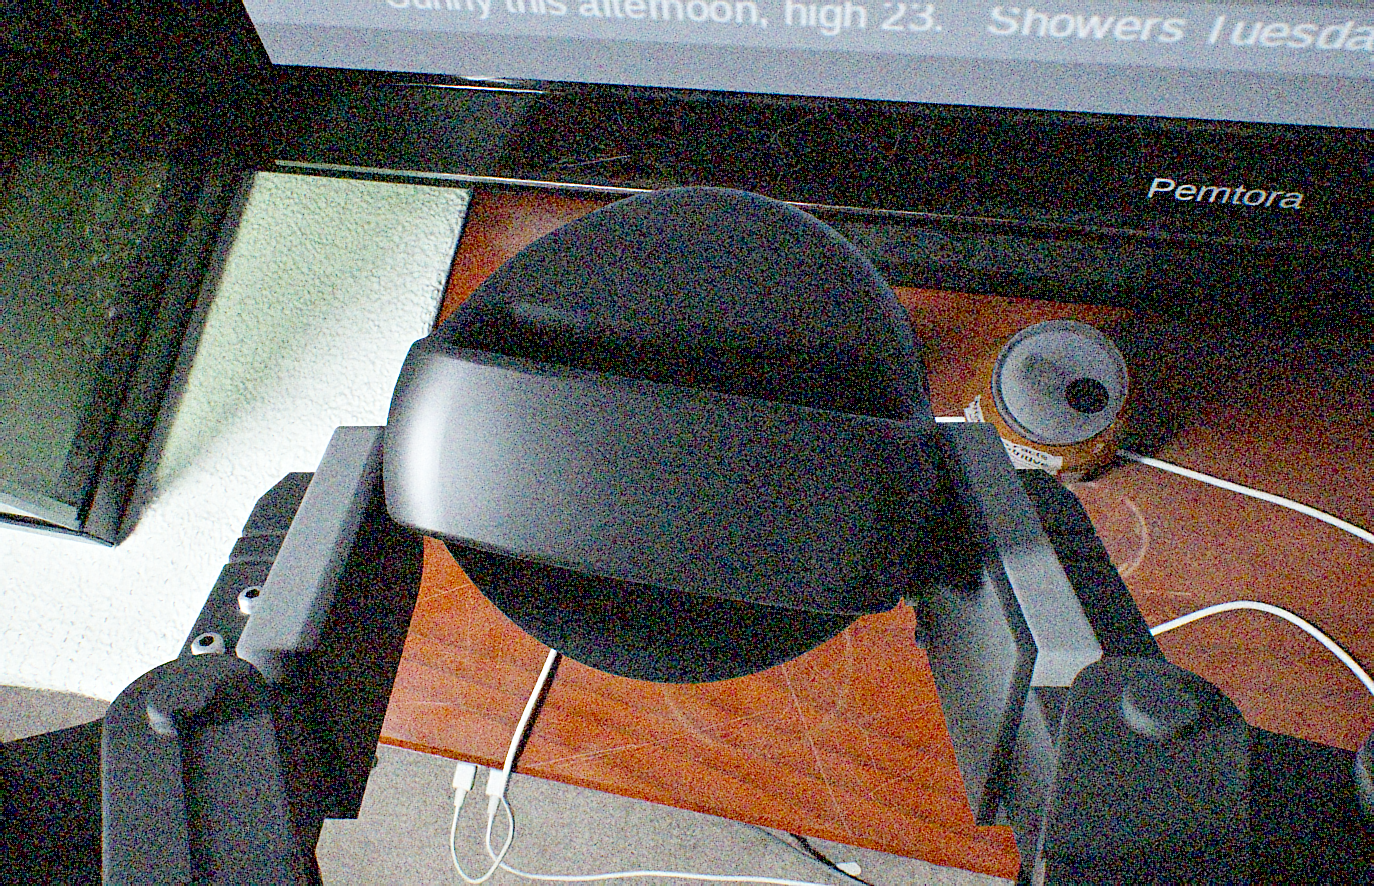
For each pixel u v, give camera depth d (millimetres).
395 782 1129
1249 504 498
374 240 623
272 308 622
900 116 489
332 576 97
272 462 590
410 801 1120
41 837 79
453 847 815
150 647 568
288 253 632
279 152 609
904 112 487
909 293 559
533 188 585
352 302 613
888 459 91
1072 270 535
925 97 483
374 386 593
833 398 116
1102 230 516
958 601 105
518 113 541
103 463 573
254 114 587
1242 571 489
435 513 95
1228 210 490
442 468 94
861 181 526
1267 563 489
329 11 521
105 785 77
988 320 547
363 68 547
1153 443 514
